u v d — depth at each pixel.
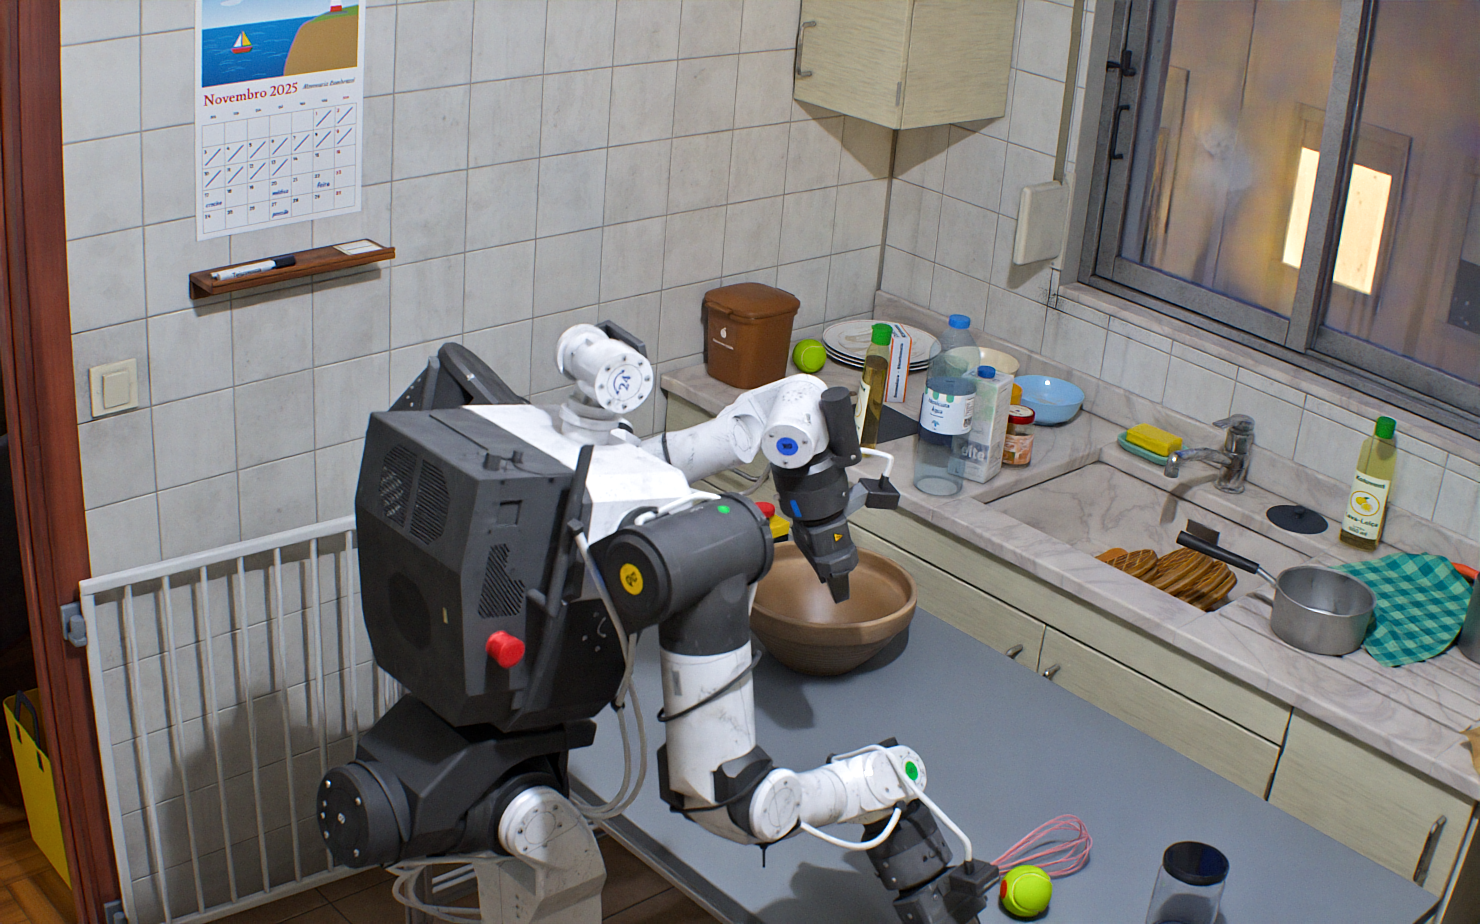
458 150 2.894
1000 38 3.291
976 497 3.019
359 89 2.714
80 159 2.428
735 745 1.747
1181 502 3.132
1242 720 2.579
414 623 1.792
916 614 2.883
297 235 2.742
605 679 1.875
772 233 3.476
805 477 2.125
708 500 1.763
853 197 3.597
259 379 2.794
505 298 3.083
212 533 2.838
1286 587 2.674
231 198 2.631
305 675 3.083
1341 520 3.007
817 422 2.098
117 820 2.840
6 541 3.300
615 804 1.938
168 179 2.543
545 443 1.817
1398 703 2.460
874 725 2.567
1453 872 2.359
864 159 3.576
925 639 2.809
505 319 3.101
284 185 2.688
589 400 1.859
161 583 2.801
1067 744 2.551
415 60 2.767
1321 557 2.882
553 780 1.952
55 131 2.376
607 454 1.831
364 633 3.143
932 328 3.646
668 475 1.820
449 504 1.697
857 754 2.006
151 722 2.883
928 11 3.127
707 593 1.688
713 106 3.244
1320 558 2.878
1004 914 2.175
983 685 2.691
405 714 1.893
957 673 2.719
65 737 2.782
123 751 2.862
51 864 3.205
